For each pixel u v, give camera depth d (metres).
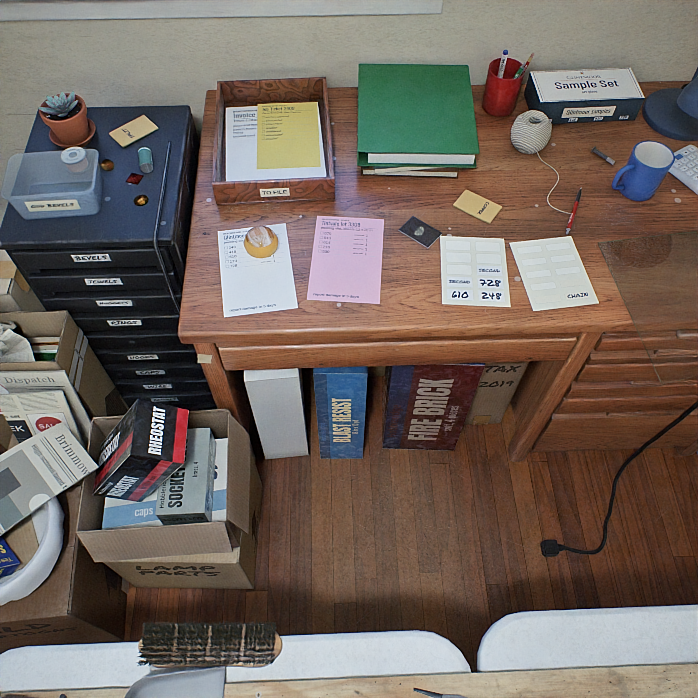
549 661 0.942
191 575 1.573
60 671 0.931
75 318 1.449
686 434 1.757
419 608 1.677
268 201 1.376
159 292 1.394
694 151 1.452
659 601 1.691
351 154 1.458
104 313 1.456
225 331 1.211
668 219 1.363
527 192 1.401
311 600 1.686
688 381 1.497
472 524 1.792
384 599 1.688
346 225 1.347
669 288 1.270
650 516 1.807
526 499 1.830
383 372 2.011
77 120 1.309
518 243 1.325
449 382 1.553
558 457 1.896
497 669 0.936
